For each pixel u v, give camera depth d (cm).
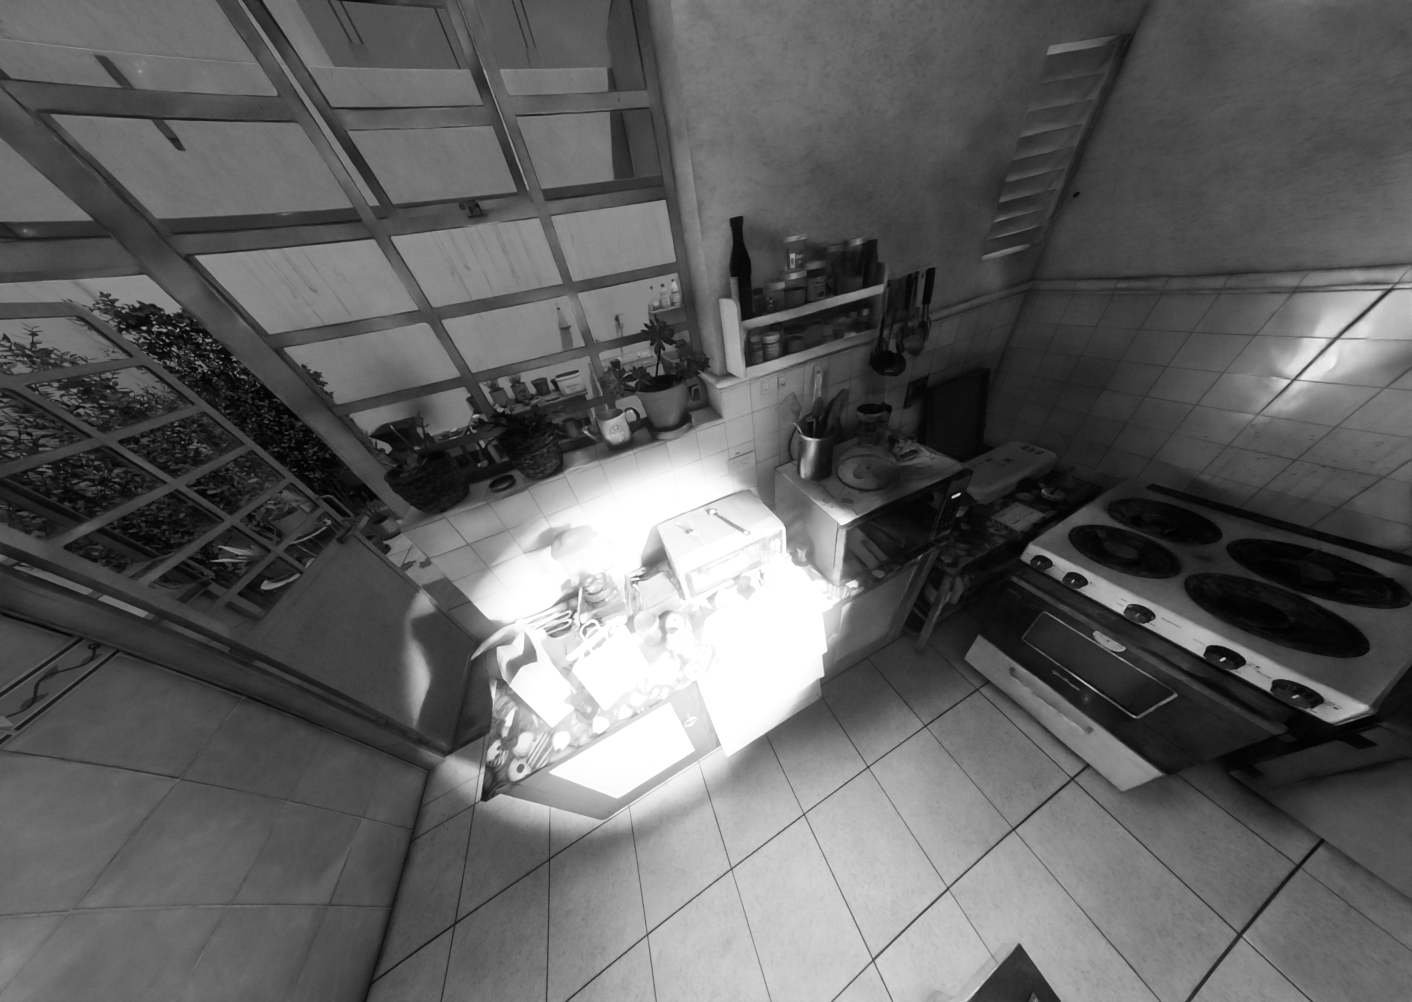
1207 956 98.0
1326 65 86.9
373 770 134.5
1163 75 103.0
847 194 92.9
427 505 87.0
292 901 103.0
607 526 114.3
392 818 135.4
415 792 147.8
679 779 139.8
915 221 105.5
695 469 117.5
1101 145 115.2
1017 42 92.2
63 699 81.3
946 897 108.2
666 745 110.6
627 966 107.2
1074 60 103.4
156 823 86.4
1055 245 131.2
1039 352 145.4
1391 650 77.4
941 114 92.9
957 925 104.3
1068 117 112.7
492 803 143.9
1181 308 111.4
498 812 141.2
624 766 105.5
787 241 85.3
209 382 263.4
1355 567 91.7
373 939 118.3
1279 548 95.8
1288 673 76.4
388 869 128.5
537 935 114.8
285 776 109.6
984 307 135.4
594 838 130.1
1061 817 118.0
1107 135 113.7
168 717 92.7
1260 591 89.7
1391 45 82.1
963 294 129.1
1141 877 107.7
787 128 79.9
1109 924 102.2
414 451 86.3
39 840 74.7
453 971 112.8
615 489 108.4
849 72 79.7
